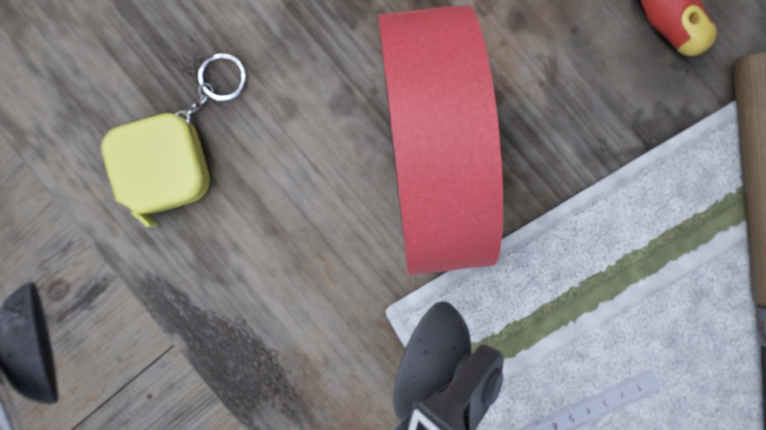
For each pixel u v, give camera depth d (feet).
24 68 1.133
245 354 1.134
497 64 1.127
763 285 1.055
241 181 1.132
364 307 1.132
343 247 1.132
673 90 1.126
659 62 1.125
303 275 1.133
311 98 1.130
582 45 1.126
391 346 1.133
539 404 1.119
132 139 1.073
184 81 1.131
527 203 1.129
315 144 1.130
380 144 1.130
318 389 1.134
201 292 1.134
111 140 1.073
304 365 1.134
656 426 1.118
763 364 1.080
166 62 1.131
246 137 1.131
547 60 1.126
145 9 1.131
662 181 1.115
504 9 1.126
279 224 1.132
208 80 1.131
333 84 1.129
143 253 1.134
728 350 1.116
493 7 1.126
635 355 1.117
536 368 1.118
